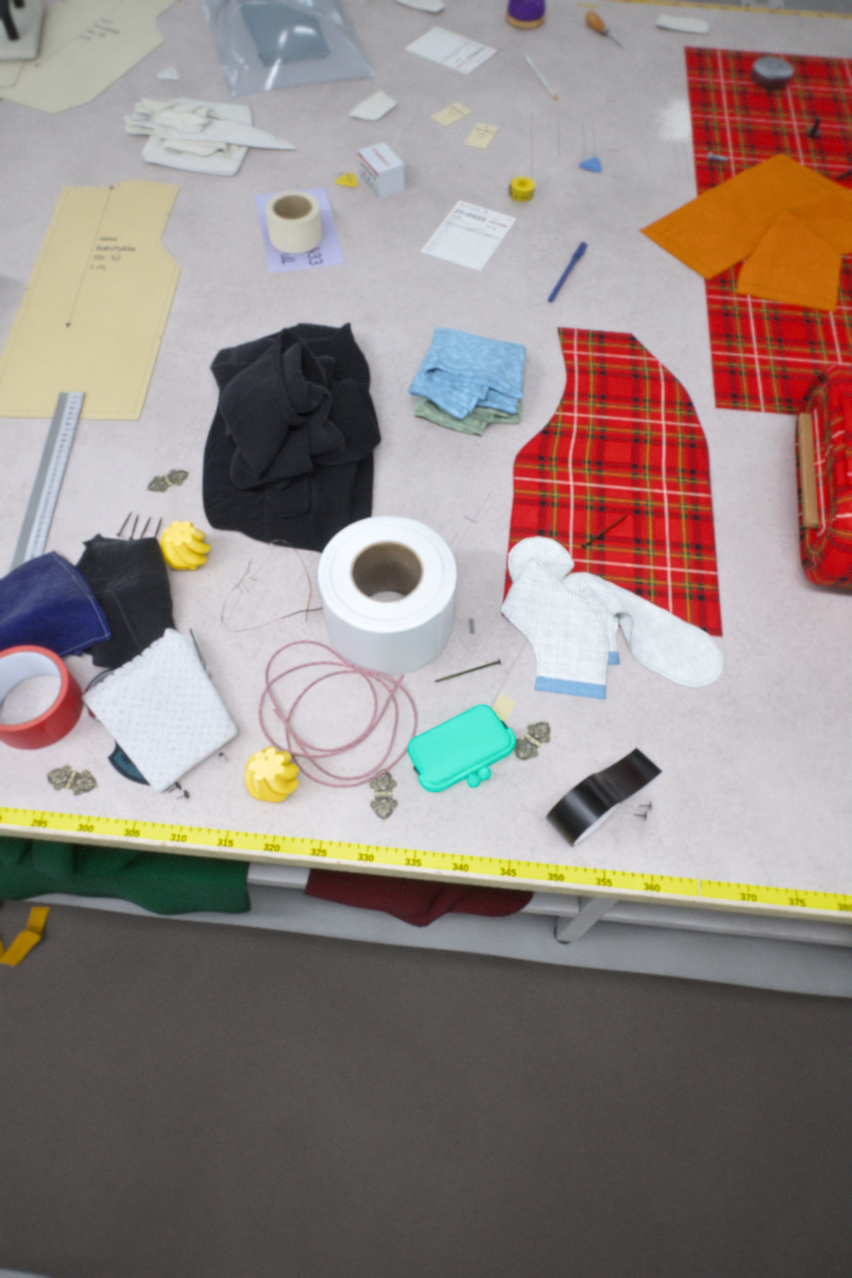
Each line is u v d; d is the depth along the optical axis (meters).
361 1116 1.541
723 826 0.900
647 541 1.077
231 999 1.631
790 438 1.170
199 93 1.547
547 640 0.999
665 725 0.956
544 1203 1.482
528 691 0.973
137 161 1.443
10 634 0.928
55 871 1.325
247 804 0.901
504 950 1.691
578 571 1.053
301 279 1.307
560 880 0.868
